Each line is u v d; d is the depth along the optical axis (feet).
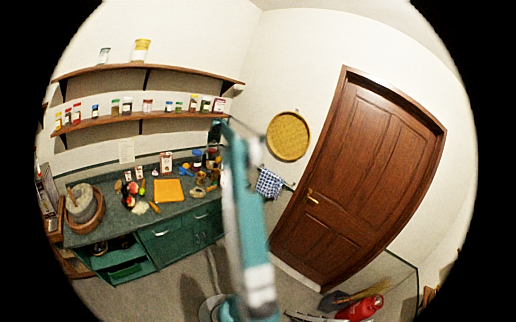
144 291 2.056
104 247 1.589
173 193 3.070
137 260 2.734
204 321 2.002
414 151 1.879
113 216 1.731
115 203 2.005
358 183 3.069
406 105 1.762
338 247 3.527
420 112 1.448
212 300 2.803
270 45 3.420
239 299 0.898
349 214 3.266
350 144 3.062
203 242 4.263
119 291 1.377
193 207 3.023
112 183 2.374
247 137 4.607
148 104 2.385
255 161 1.658
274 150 4.003
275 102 3.776
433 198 1.267
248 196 1.463
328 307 2.634
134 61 1.496
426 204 1.440
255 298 1.028
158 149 3.490
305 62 2.974
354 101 2.760
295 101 3.419
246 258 1.210
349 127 3.017
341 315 2.178
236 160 1.550
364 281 2.536
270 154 4.184
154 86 2.545
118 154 2.476
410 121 1.826
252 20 3.210
